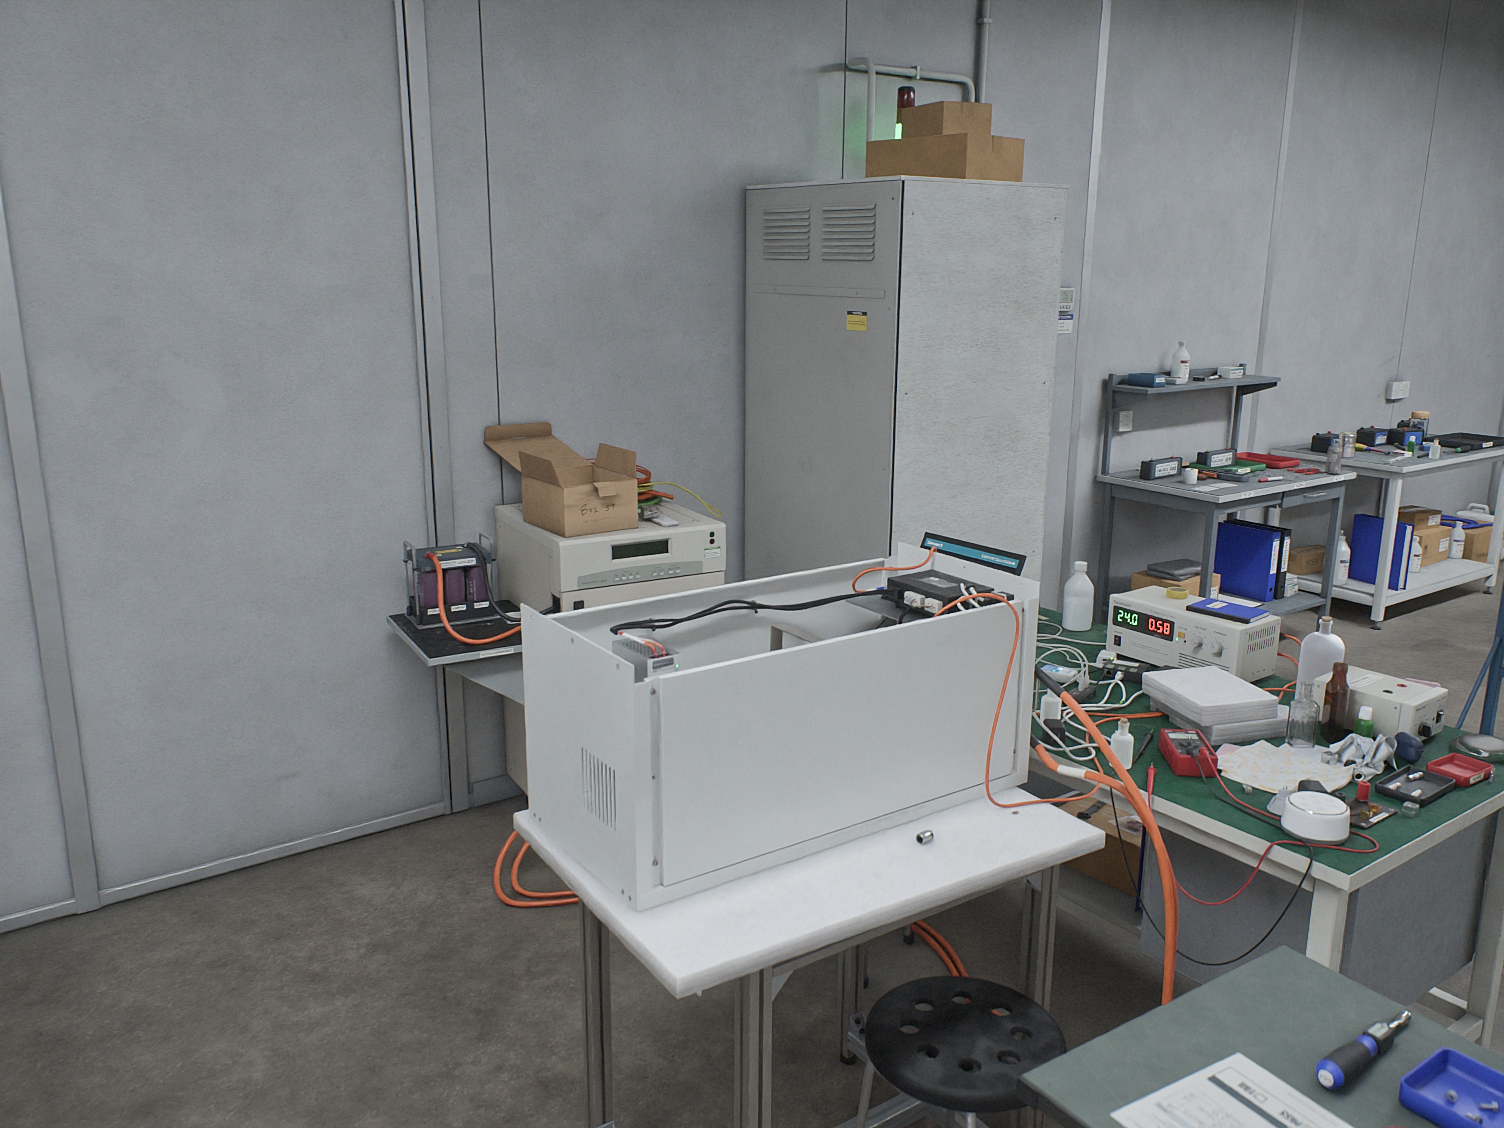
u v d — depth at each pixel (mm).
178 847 3323
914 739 2023
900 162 3708
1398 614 5995
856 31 4090
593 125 3605
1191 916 2423
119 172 2925
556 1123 2442
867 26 4112
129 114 2913
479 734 3789
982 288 3622
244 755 3376
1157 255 5242
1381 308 6387
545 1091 2534
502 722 3828
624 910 1772
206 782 3331
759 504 4114
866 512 3667
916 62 4265
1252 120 5435
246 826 3420
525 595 3500
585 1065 2247
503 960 2998
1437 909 2359
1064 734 2405
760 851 1878
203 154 3021
